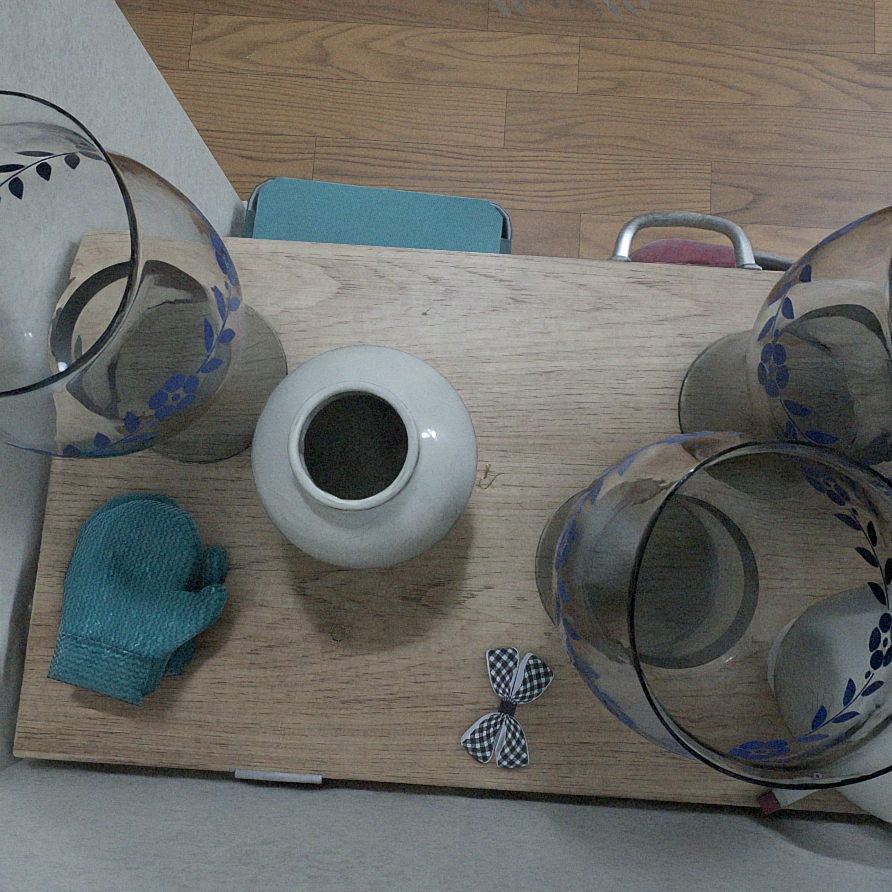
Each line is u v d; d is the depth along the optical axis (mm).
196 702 466
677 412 491
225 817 429
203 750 462
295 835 411
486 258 504
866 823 485
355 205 847
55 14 485
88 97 533
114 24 564
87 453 318
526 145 1005
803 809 459
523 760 451
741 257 511
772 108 1012
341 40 1024
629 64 1020
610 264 504
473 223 845
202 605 432
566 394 492
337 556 359
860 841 454
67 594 434
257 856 382
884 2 1033
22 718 465
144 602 431
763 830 462
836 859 425
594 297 501
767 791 459
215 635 471
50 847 378
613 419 490
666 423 490
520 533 480
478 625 472
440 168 1000
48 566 477
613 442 488
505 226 878
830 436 303
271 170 999
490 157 1002
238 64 1020
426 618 473
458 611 474
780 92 1015
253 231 843
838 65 1021
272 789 477
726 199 995
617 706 285
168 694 467
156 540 435
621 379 493
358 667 469
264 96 1013
